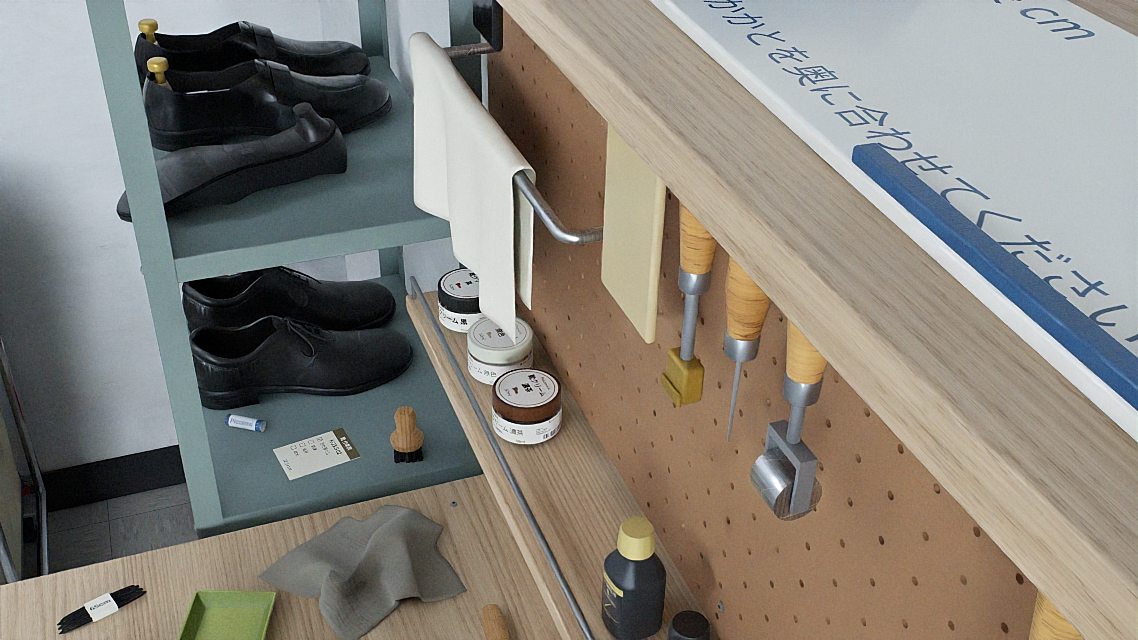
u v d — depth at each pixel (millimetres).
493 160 961
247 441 1553
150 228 1212
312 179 1387
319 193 1360
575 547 999
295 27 2268
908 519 622
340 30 2098
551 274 1124
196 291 1665
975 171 323
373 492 1495
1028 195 313
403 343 1665
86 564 2511
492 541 1411
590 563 984
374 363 1633
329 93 1470
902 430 267
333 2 2112
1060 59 387
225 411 1602
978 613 580
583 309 1054
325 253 1297
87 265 2376
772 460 644
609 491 1055
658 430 936
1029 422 247
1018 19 416
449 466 1518
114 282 2413
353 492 1484
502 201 964
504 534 1421
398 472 1507
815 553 726
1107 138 341
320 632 1298
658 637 922
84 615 1306
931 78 374
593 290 1020
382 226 1304
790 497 635
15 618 1310
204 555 1388
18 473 2491
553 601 951
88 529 2594
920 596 625
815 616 742
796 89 366
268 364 1590
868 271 293
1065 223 301
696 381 742
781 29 406
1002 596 559
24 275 2343
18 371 2444
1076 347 253
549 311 1152
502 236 984
